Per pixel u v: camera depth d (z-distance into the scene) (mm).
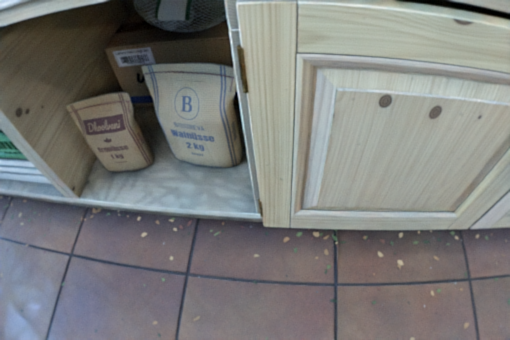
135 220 742
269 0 251
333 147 403
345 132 377
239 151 672
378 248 670
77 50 622
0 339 537
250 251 685
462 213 530
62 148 602
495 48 251
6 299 602
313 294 619
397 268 638
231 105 567
